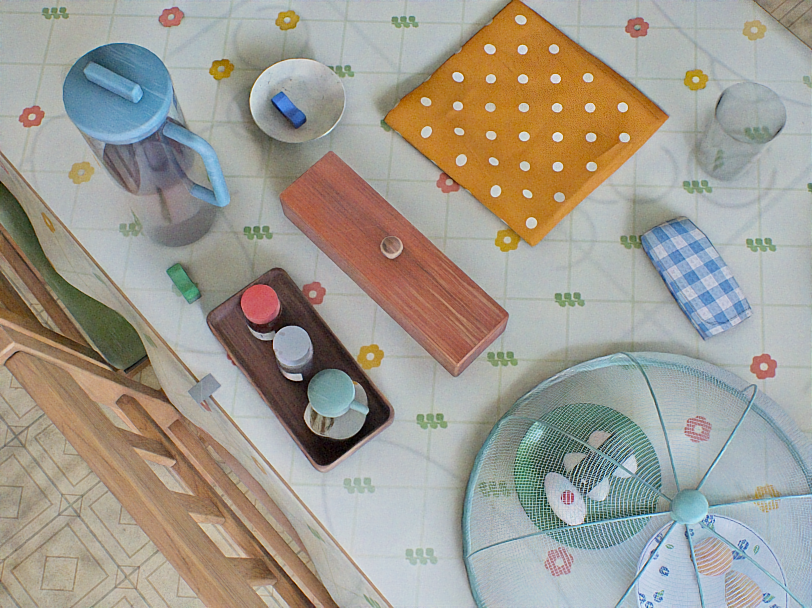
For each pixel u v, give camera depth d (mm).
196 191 1010
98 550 1687
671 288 1079
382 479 1022
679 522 859
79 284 1207
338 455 1025
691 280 1072
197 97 1161
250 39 1185
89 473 1727
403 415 1043
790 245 1102
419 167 1132
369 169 1132
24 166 1133
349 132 1146
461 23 1192
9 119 1152
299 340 987
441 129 1127
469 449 1031
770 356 1063
